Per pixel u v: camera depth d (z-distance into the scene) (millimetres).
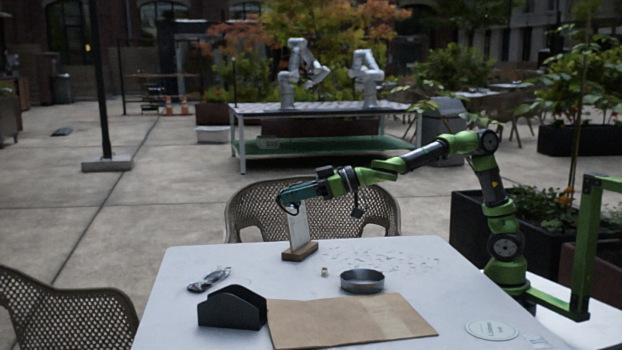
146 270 3385
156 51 20224
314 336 1107
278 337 1096
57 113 13469
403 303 1259
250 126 10684
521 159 6987
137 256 3628
